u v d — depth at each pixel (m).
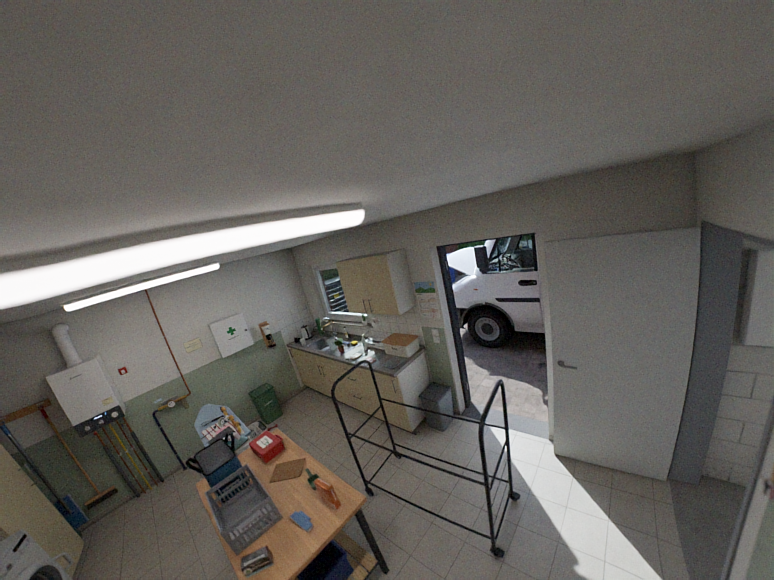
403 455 1.741
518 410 2.885
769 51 0.229
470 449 2.535
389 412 2.980
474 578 1.450
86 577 1.759
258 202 0.541
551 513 1.725
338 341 3.409
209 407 2.745
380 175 0.578
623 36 0.172
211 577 1.668
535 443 2.393
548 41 0.176
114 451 2.452
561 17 0.148
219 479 1.488
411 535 1.835
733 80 0.284
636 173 1.413
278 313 4.132
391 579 1.548
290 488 1.564
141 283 1.913
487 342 4.420
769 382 1.227
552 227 1.845
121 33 0.093
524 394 3.116
